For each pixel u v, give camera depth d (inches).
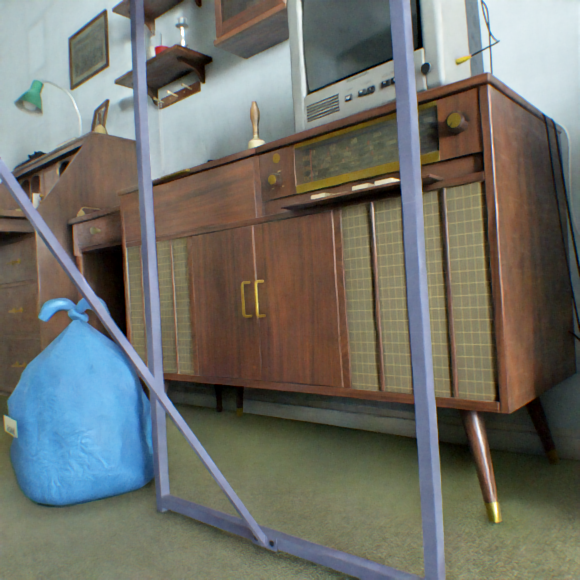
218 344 51.54
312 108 45.28
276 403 70.13
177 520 38.94
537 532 33.52
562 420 47.67
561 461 46.60
